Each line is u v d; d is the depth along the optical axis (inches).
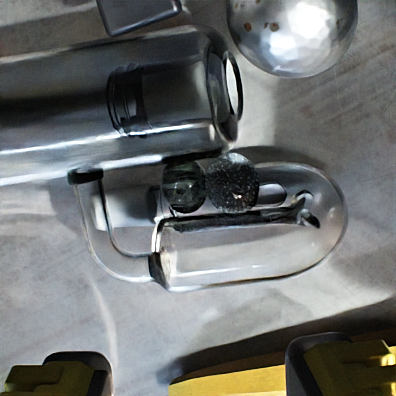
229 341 14.85
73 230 15.07
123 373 15.25
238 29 12.76
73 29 14.61
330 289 14.43
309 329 14.58
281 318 14.64
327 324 14.52
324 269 14.41
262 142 14.31
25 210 15.17
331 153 14.14
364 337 13.82
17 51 14.83
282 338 14.68
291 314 14.60
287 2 12.30
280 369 13.94
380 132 13.96
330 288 14.43
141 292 15.00
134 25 12.79
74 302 15.24
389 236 14.15
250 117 14.29
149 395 15.23
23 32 14.77
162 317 14.99
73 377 7.71
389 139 13.95
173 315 14.96
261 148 14.33
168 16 12.72
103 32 14.53
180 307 14.92
